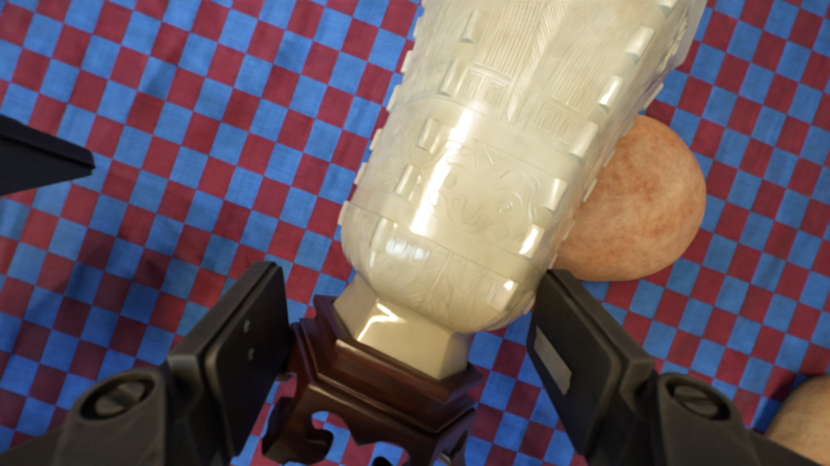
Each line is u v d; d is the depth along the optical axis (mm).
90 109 184
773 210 199
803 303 201
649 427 60
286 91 187
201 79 186
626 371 64
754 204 198
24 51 182
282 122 188
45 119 183
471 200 77
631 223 140
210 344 63
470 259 77
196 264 188
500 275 77
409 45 189
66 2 182
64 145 90
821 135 199
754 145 197
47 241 185
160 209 187
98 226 186
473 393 195
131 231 186
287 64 187
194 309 189
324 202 190
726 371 200
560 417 85
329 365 83
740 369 201
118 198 186
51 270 185
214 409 65
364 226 86
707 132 196
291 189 189
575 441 78
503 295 77
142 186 186
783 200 199
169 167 186
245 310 74
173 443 56
